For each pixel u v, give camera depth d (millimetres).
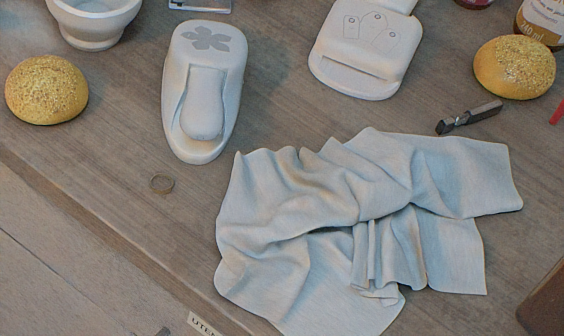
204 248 811
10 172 908
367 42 896
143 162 851
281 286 787
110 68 903
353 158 830
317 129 882
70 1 915
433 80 920
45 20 928
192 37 857
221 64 838
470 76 926
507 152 880
